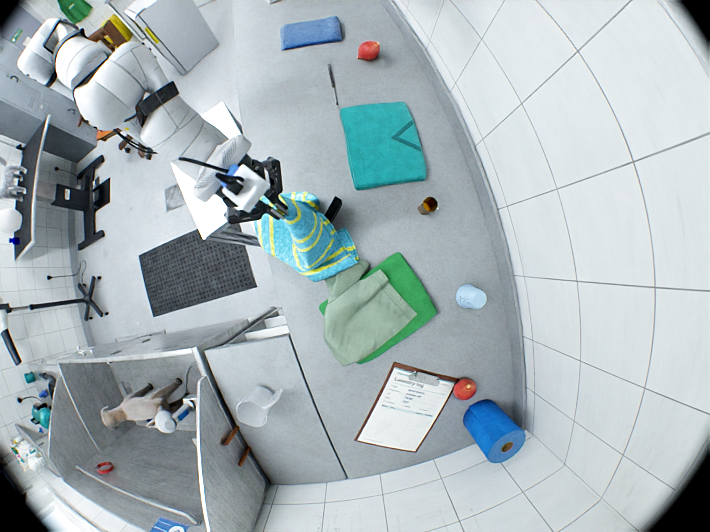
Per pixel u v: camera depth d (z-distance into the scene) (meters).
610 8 0.094
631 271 0.242
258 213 0.395
